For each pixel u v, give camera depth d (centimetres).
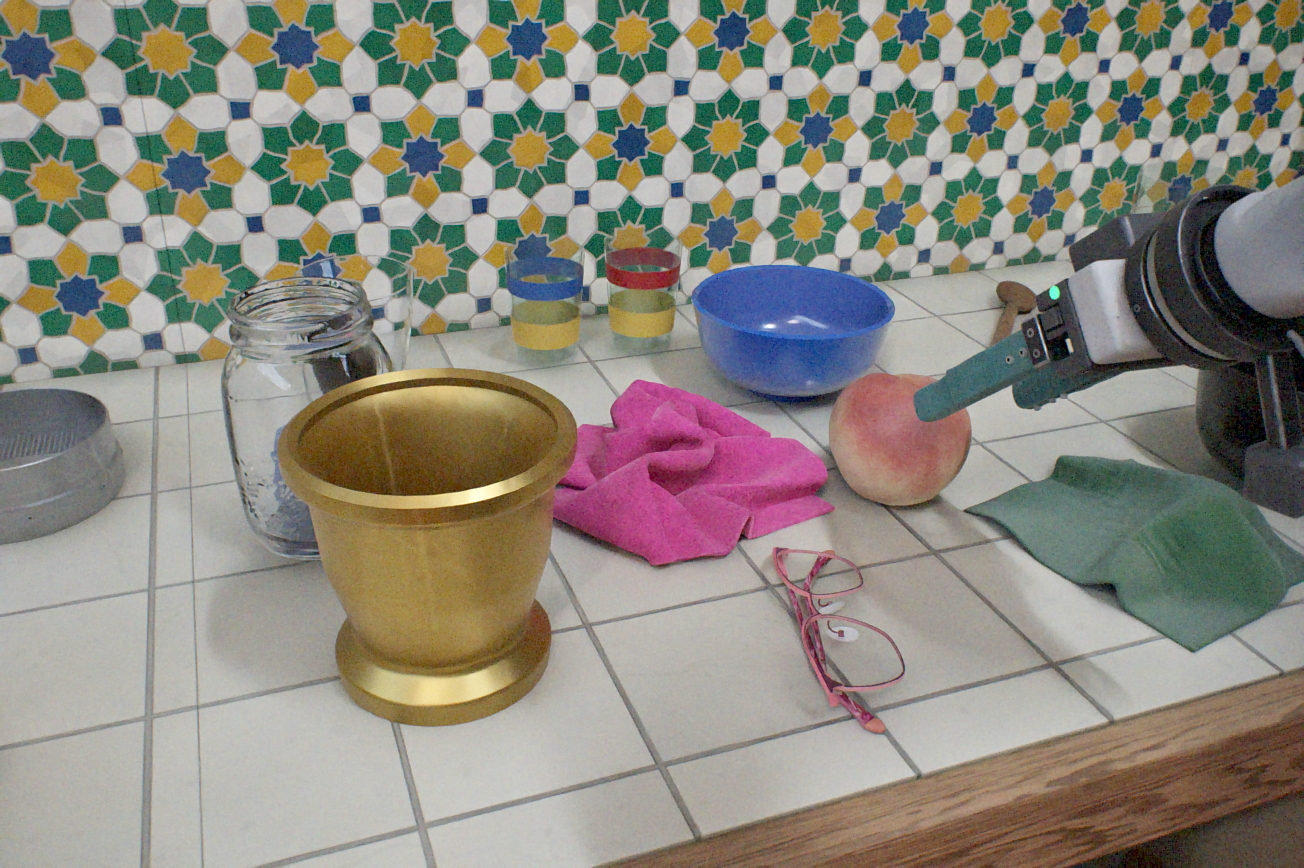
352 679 49.9
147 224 77.4
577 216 88.2
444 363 83.3
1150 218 47.4
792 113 90.9
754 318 84.8
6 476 59.5
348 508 43.1
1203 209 44.0
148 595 57.2
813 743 48.8
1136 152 105.0
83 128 73.5
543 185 86.1
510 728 49.2
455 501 43.1
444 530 44.2
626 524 60.6
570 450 47.0
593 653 53.9
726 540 61.4
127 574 58.8
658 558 59.8
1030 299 96.2
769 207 93.8
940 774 47.4
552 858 43.0
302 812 44.7
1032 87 97.9
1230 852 104.9
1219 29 102.3
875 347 75.6
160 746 47.8
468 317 88.6
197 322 81.4
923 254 101.4
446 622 46.9
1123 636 55.9
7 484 59.7
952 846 45.9
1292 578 60.5
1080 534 63.9
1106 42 98.6
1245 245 40.6
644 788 46.3
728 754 48.1
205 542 61.6
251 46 74.9
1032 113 99.1
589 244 89.6
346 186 81.0
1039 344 48.5
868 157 95.1
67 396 68.3
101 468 63.9
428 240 84.8
